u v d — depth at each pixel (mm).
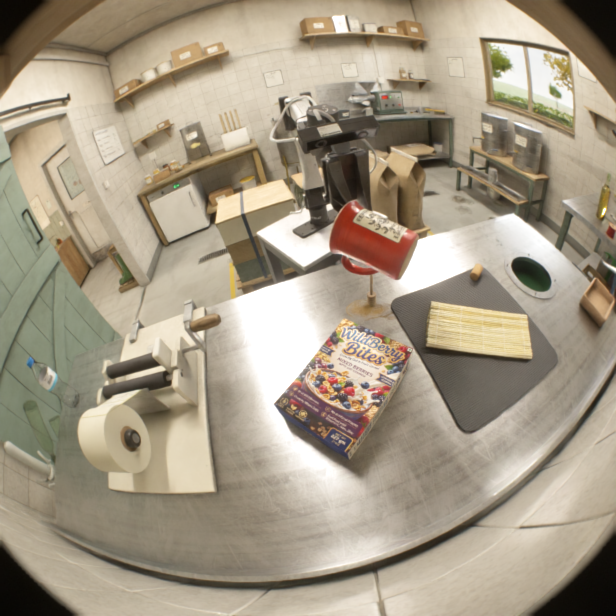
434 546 198
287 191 1657
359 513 284
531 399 317
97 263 3408
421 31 1870
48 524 163
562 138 1154
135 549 230
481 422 327
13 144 1380
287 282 677
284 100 571
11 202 635
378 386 374
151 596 95
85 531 226
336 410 362
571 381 294
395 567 178
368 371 396
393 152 1826
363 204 415
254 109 2673
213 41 1871
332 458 360
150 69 1739
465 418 342
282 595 157
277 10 1716
